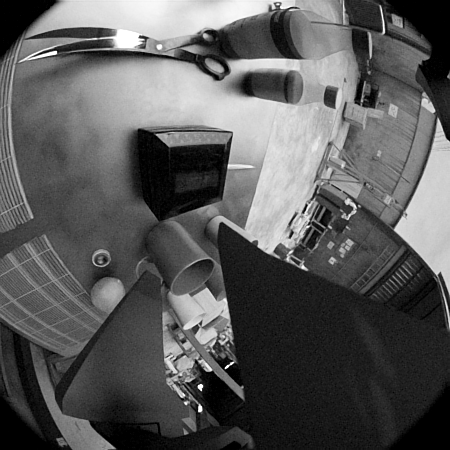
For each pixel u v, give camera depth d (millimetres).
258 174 360
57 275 148
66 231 141
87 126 104
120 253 225
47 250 124
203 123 197
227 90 182
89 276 197
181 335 2362
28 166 70
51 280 141
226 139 167
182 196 174
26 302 103
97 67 69
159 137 119
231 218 389
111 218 185
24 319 97
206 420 3675
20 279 91
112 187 165
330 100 125
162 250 219
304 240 6564
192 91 155
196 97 164
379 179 3369
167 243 223
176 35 88
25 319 99
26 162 66
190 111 173
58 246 138
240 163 298
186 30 87
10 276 75
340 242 5219
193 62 127
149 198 177
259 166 344
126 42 61
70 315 190
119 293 206
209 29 93
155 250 226
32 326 114
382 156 3012
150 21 58
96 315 244
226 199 334
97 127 112
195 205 197
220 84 169
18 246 85
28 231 95
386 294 3751
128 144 149
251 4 73
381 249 3845
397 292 3297
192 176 167
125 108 121
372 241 4109
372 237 4083
